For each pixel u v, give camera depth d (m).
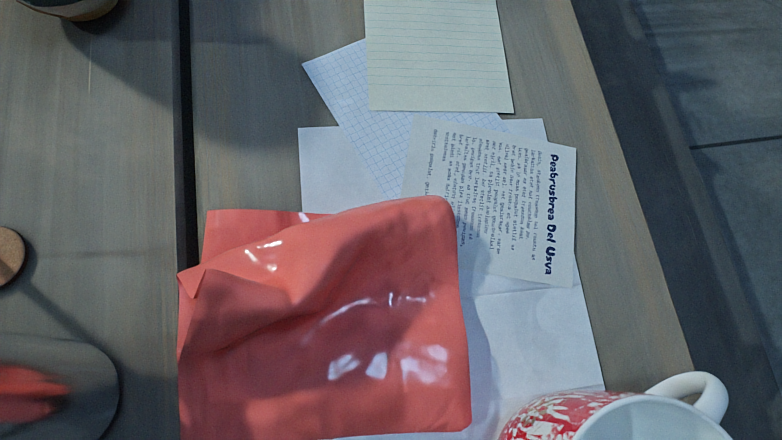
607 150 0.311
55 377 0.173
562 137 0.309
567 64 0.329
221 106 0.284
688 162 0.707
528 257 0.277
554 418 0.183
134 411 0.227
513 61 0.323
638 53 0.762
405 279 0.252
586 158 0.306
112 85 0.279
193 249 0.272
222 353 0.218
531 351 0.260
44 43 0.281
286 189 0.273
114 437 0.222
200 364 0.215
